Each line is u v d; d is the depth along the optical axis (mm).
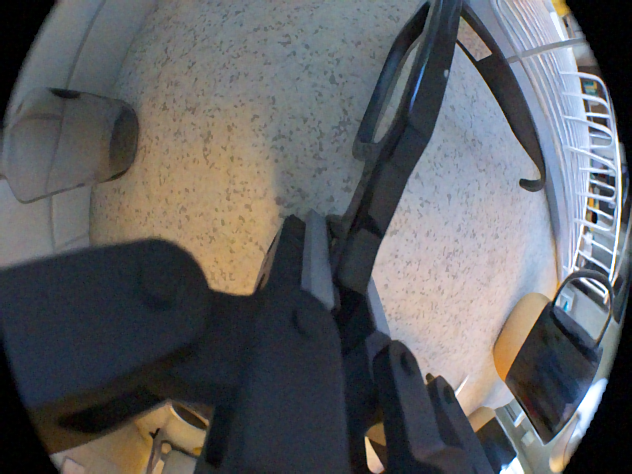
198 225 76
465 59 56
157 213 74
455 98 62
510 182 71
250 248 79
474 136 66
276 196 74
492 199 74
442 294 87
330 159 71
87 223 71
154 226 76
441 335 95
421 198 74
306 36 58
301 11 54
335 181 73
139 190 71
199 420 78
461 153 69
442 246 80
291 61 61
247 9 52
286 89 64
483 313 93
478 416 131
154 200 73
